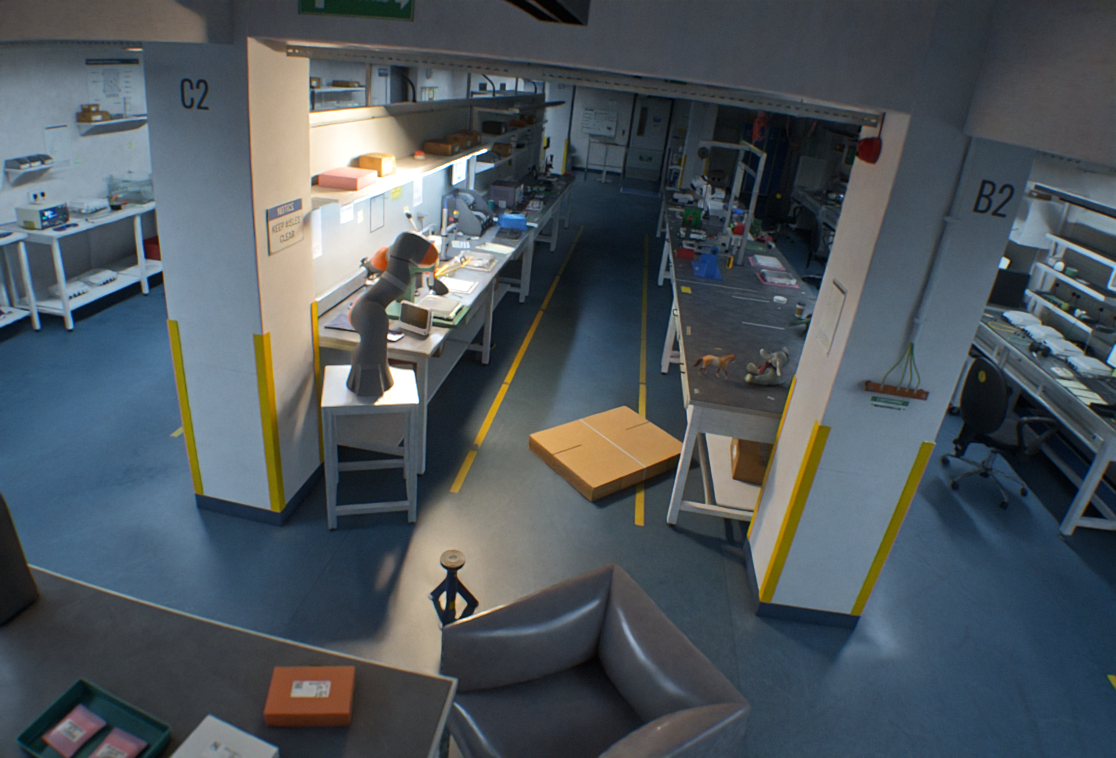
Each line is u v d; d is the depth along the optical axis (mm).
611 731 1890
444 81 15676
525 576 3135
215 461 3131
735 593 3180
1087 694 2660
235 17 2277
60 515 3046
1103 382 4213
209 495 3230
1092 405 3728
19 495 3120
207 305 2782
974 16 1956
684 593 3145
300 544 3144
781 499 2969
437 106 5276
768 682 2685
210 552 2999
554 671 2070
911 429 2563
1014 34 1802
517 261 8262
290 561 3028
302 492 3429
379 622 2764
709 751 1710
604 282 7841
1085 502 3702
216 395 2968
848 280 2531
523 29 2183
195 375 2941
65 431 3711
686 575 3266
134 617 1624
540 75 2471
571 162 16573
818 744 2410
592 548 3378
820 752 2376
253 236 2620
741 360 3807
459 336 5312
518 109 6222
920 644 2944
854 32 2042
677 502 3540
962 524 3910
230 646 1598
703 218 7107
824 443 2637
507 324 6192
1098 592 3359
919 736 2459
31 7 1423
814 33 2062
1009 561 3590
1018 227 6100
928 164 2165
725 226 7090
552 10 1361
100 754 1238
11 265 4819
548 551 3319
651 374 5499
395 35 2243
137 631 1585
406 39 2244
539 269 8041
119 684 1430
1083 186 5178
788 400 3098
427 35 2230
